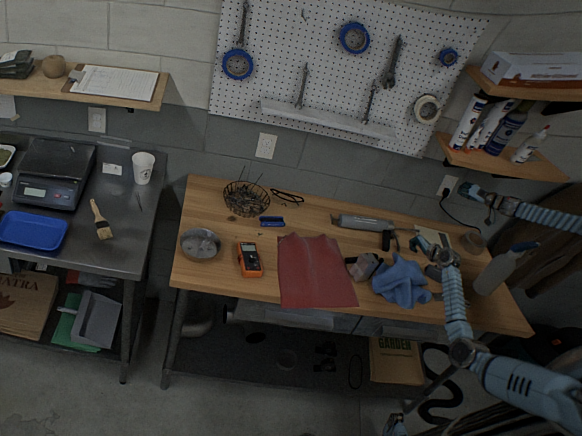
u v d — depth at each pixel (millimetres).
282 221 1870
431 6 1337
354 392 2050
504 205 1449
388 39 1441
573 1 1267
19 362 2430
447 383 2224
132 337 2287
